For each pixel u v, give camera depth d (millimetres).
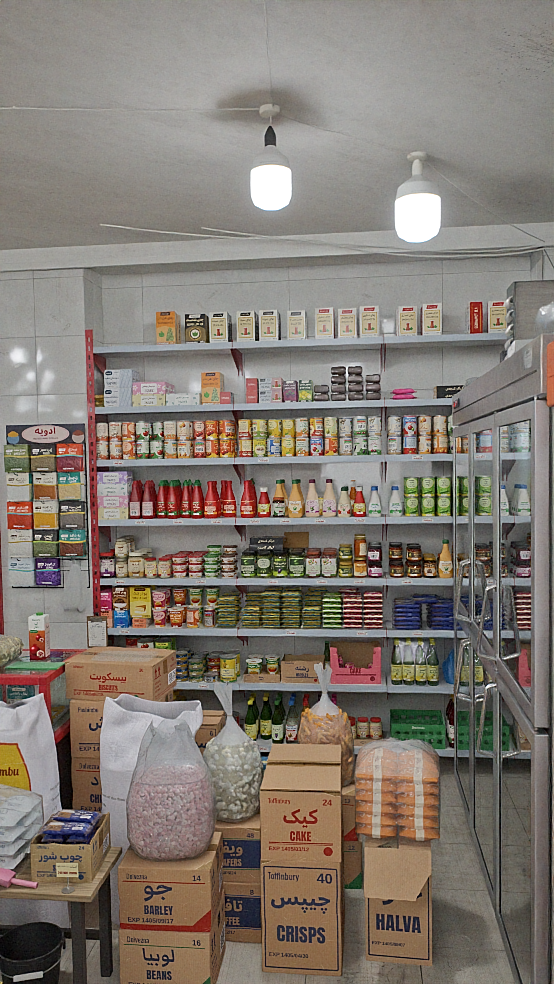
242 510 4527
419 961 2814
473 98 2736
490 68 2528
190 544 4885
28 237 4311
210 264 4628
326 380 4734
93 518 4603
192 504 4553
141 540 4920
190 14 2194
